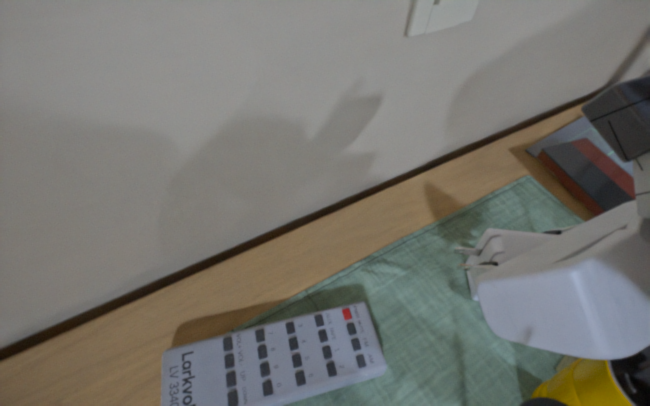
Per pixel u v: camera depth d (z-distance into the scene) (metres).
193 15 0.238
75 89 0.232
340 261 0.397
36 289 0.315
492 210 0.461
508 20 0.409
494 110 0.524
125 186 0.292
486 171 0.502
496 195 0.477
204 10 0.239
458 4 0.345
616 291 0.229
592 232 0.306
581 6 0.467
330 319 0.340
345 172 0.432
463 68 0.422
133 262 0.349
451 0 0.334
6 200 0.256
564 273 0.229
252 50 0.272
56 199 0.272
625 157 0.258
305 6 0.272
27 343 0.349
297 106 0.328
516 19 0.415
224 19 0.248
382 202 0.451
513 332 0.257
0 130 0.228
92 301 0.355
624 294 0.232
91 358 0.322
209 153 0.312
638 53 0.654
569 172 0.487
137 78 0.245
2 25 0.199
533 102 0.572
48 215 0.277
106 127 0.255
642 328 0.234
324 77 0.323
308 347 0.323
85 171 0.268
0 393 0.305
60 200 0.273
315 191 0.425
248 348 0.318
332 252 0.402
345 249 0.406
